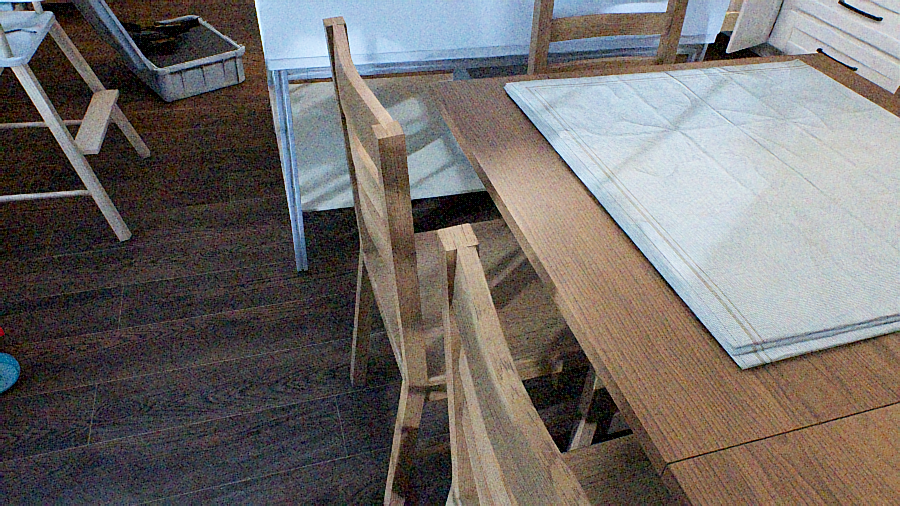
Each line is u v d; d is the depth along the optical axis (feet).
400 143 2.567
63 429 4.920
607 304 2.752
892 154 3.877
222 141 8.303
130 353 5.529
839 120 4.191
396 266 2.989
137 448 4.833
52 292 6.034
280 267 6.495
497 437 1.692
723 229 3.165
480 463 2.325
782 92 4.471
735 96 4.373
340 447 4.943
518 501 1.622
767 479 2.141
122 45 8.176
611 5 5.406
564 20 4.908
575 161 3.568
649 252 2.990
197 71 9.030
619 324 2.663
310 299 6.168
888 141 4.004
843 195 3.484
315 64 5.025
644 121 4.015
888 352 2.631
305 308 6.071
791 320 2.687
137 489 4.582
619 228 3.182
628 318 2.694
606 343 2.576
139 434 4.928
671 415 2.320
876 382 2.501
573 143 3.713
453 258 2.041
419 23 5.031
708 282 2.827
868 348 2.642
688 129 3.967
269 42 4.796
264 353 5.620
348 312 6.064
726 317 2.670
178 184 7.506
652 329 2.652
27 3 10.727
